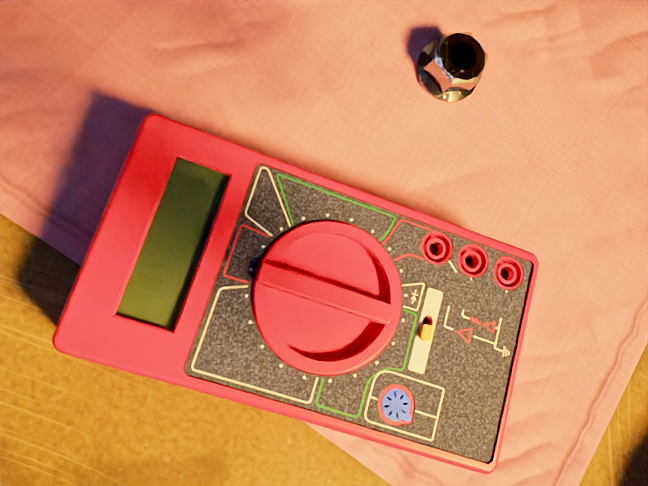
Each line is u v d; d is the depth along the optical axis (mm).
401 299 159
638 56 225
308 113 187
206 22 184
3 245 160
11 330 158
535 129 208
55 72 170
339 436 173
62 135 167
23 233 162
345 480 173
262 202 155
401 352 157
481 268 170
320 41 192
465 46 194
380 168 190
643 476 198
